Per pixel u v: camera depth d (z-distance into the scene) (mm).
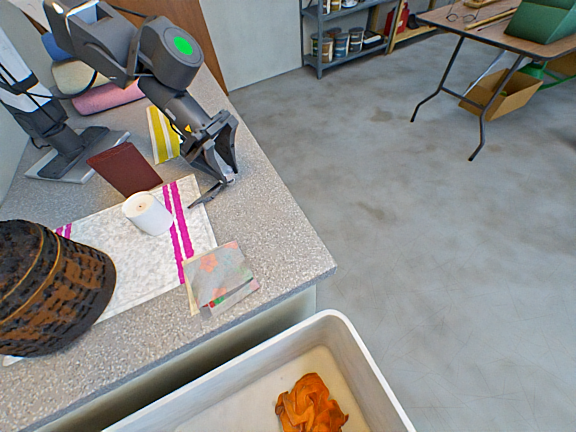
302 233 391
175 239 410
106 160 407
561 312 1036
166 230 421
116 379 299
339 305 1162
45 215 490
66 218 478
